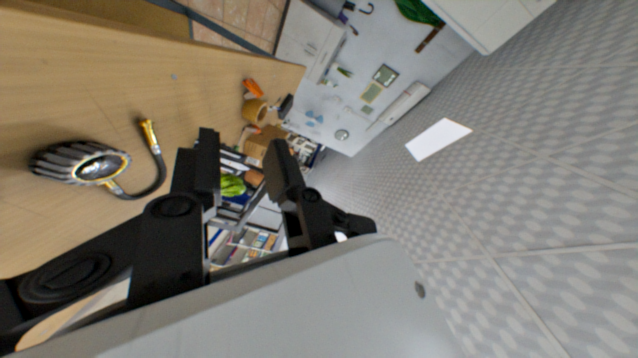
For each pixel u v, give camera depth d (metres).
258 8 1.344
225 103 0.383
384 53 2.082
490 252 0.828
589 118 0.802
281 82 0.641
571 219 0.677
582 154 0.754
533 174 0.860
